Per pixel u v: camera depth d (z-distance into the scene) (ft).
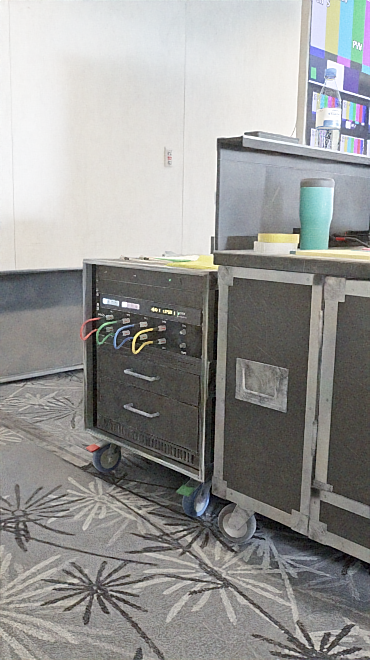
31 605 4.325
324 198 4.793
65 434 7.760
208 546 5.162
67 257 11.211
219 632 4.081
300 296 4.342
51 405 8.939
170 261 6.041
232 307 4.812
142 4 11.606
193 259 6.414
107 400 6.435
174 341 5.600
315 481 4.407
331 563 4.935
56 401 9.137
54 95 10.581
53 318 10.923
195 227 13.386
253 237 5.077
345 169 5.895
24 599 4.392
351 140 7.768
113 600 4.404
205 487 5.648
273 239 4.572
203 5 12.680
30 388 9.798
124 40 11.434
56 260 11.058
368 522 4.124
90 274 6.373
